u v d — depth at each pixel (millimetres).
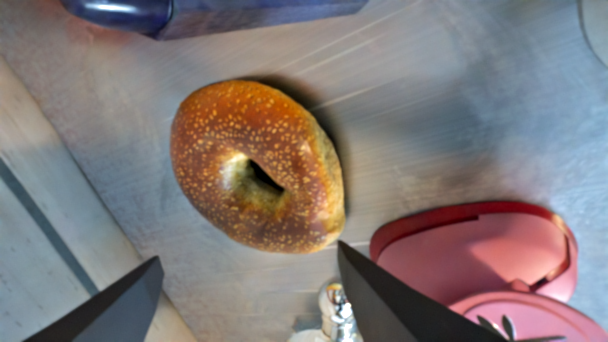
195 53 185
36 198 250
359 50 151
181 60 191
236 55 176
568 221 146
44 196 254
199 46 183
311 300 231
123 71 212
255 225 187
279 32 162
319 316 234
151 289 118
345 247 124
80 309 94
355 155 173
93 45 213
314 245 181
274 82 174
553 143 136
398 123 157
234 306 269
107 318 93
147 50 198
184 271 276
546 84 129
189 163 179
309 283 225
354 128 167
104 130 242
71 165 275
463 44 134
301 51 161
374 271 105
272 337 266
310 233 178
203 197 187
